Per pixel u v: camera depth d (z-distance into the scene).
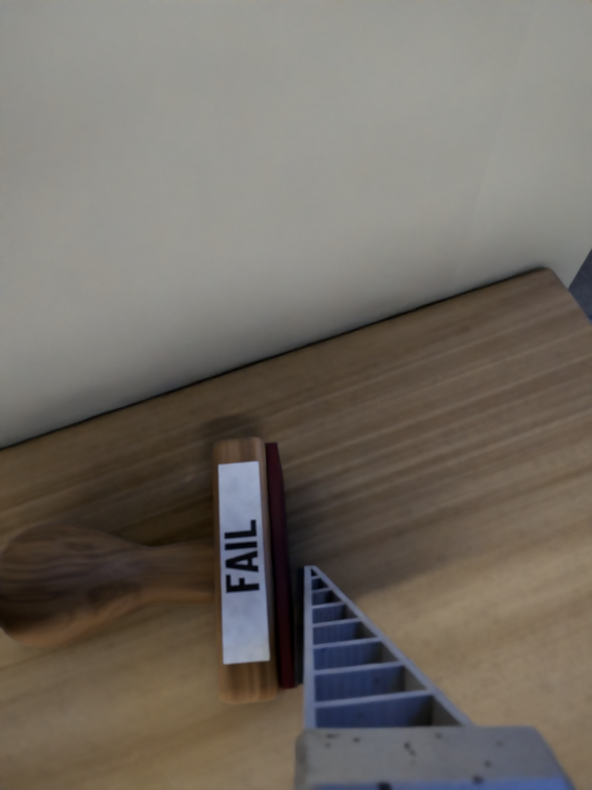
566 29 0.121
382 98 0.121
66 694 0.146
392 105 0.123
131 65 0.097
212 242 0.140
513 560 0.155
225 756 0.138
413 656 0.146
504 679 0.142
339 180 0.137
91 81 0.097
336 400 0.181
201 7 0.093
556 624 0.147
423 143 0.136
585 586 0.151
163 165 0.117
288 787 0.134
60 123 0.101
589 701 0.138
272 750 0.138
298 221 0.144
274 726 0.140
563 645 0.144
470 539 0.158
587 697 0.139
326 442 0.174
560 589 0.151
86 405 0.182
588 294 1.272
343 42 0.107
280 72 0.108
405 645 0.147
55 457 0.177
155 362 0.175
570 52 0.127
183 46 0.097
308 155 0.127
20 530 0.167
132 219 0.126
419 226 0.163
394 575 0.155
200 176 0.122
